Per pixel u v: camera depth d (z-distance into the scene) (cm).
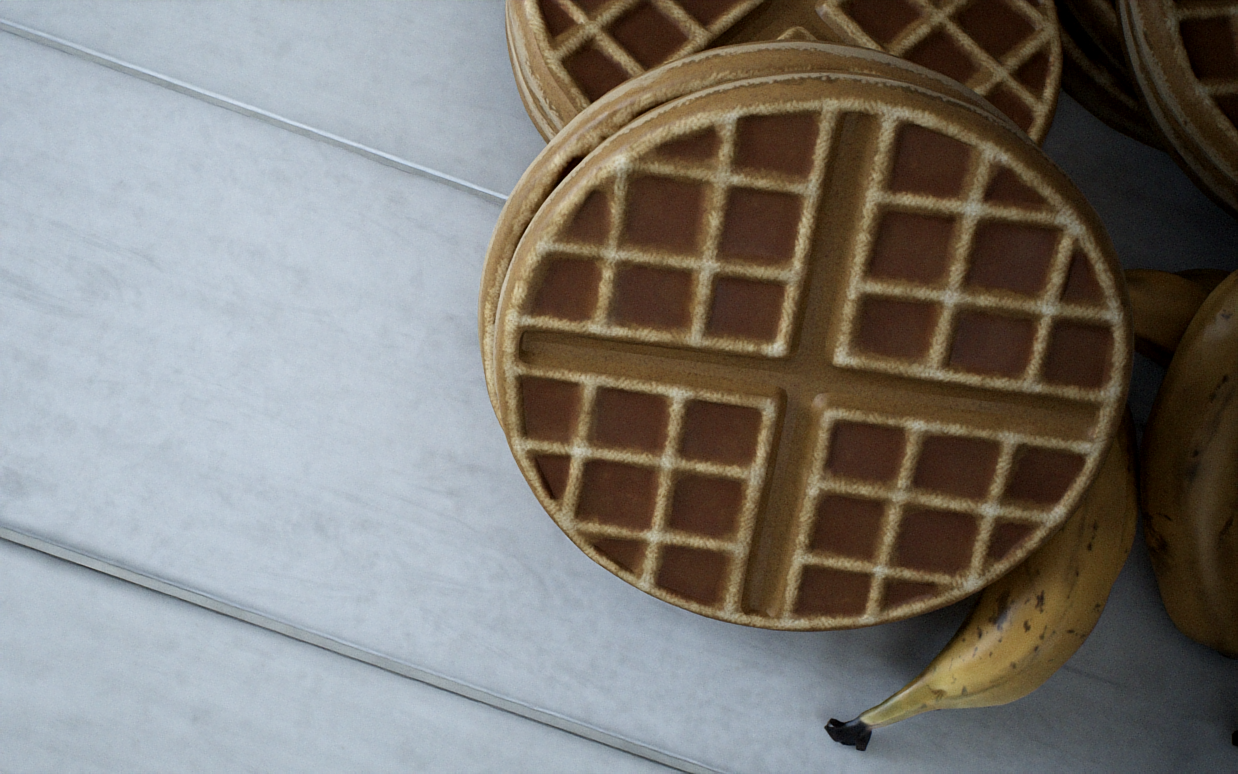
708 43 62.1
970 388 57.3
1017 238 54.9
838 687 65.3
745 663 65.1
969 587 60.3
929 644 65.8
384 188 66.8
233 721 63.2
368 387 65.5
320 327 65.7
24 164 65.7
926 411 57.9
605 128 57.1
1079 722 65.9
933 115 53.4
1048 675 61.7
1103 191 69.3
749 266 56.3
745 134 54.6
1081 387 56.6
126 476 64.2
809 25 63.4
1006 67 63.6
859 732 64.1
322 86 67.2
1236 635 64.9
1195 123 62.5
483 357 61.5
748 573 61.5
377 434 65.3
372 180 66.8
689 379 58.7
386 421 65.4
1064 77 68.9
